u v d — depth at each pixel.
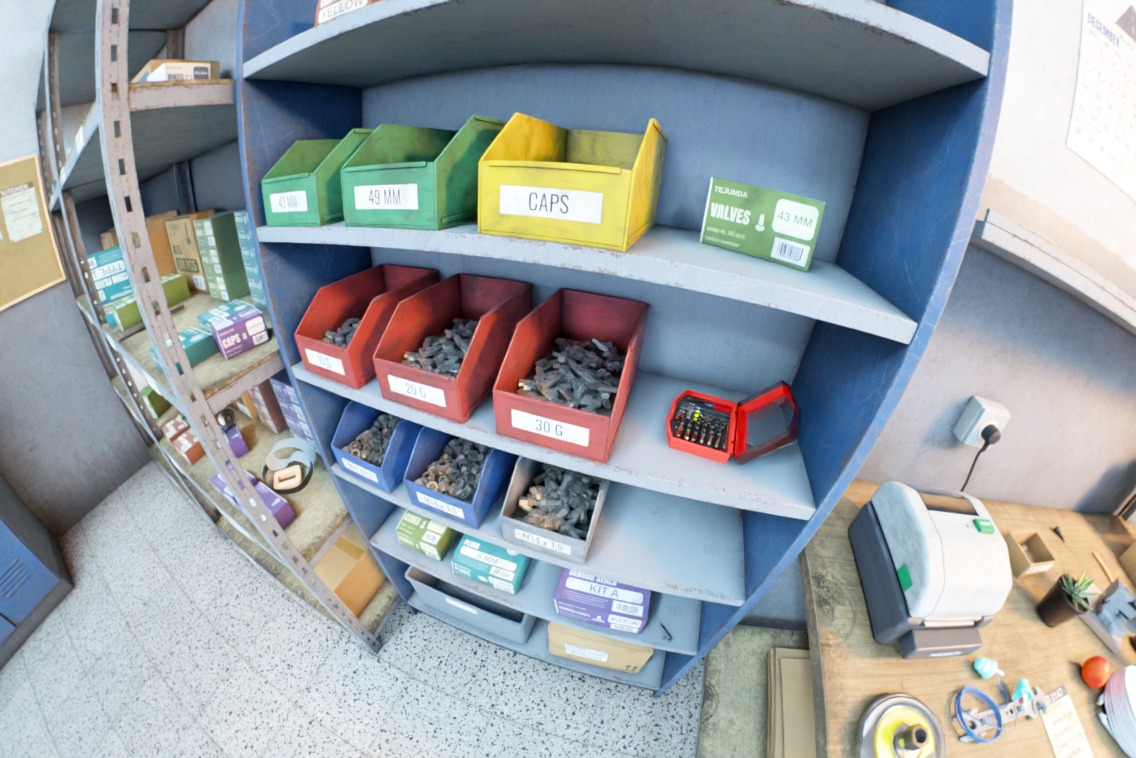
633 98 0.433
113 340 0.475
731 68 0.355
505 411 0.434
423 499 0.595
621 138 0.455
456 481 0.624
